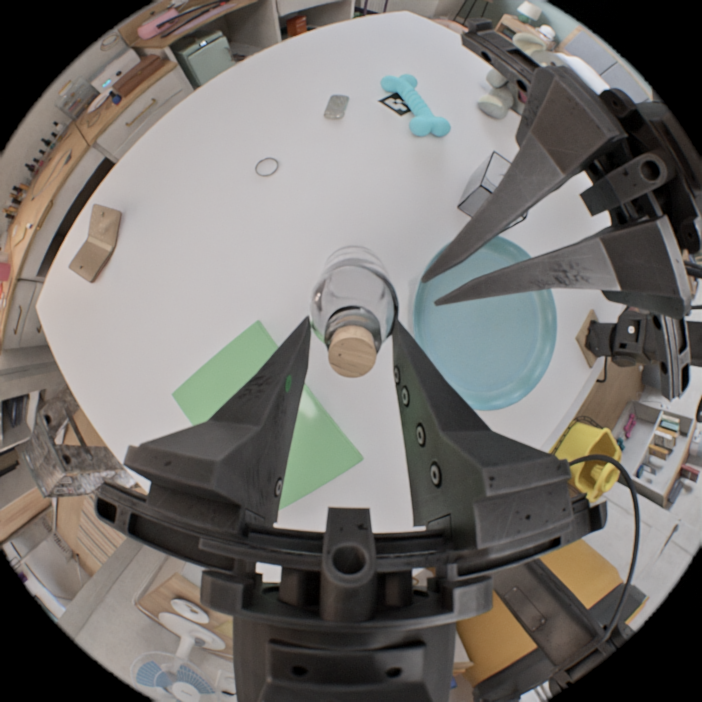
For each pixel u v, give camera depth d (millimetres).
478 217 65
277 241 334
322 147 326
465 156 338
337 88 316
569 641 62
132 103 375
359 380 353
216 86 298
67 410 525
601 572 483
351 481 363
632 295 57
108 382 330
